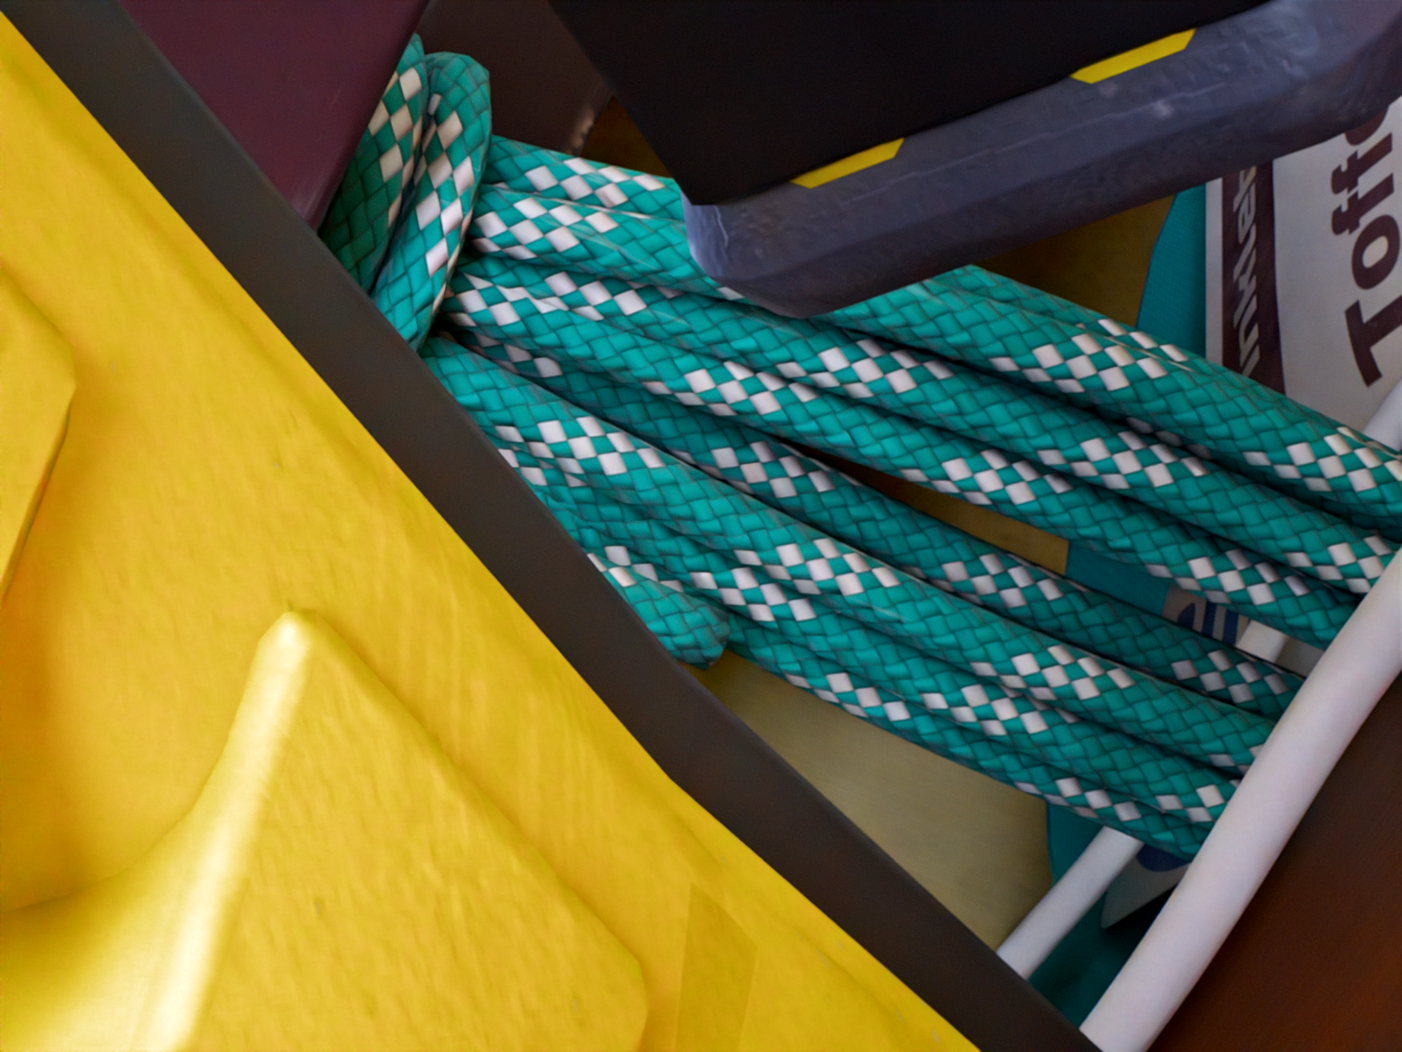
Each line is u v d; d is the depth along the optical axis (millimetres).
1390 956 336
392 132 389
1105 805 436
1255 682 436
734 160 101
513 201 399
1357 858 348
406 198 392
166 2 352
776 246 103
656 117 101
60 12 50
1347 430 419
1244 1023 357
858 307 400
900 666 426
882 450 413
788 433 413
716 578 421
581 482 417
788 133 100
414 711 50
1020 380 416
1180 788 431
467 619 52
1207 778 432
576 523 420
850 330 409
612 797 54
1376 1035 333
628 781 55
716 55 99
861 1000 59
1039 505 415
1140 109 96
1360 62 93
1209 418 406
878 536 426
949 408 408
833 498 424
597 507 418
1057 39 95
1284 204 627
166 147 52
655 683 59
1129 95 96
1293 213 623
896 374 407
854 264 103
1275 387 617
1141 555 418
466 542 55
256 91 356
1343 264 601
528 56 477
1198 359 415
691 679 60
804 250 103
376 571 50
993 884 939
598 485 415
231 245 52
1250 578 419
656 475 413
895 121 99
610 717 56
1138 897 649
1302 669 593
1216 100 95
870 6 96
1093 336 404
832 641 424
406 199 392
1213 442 408
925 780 975
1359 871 347
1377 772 350
